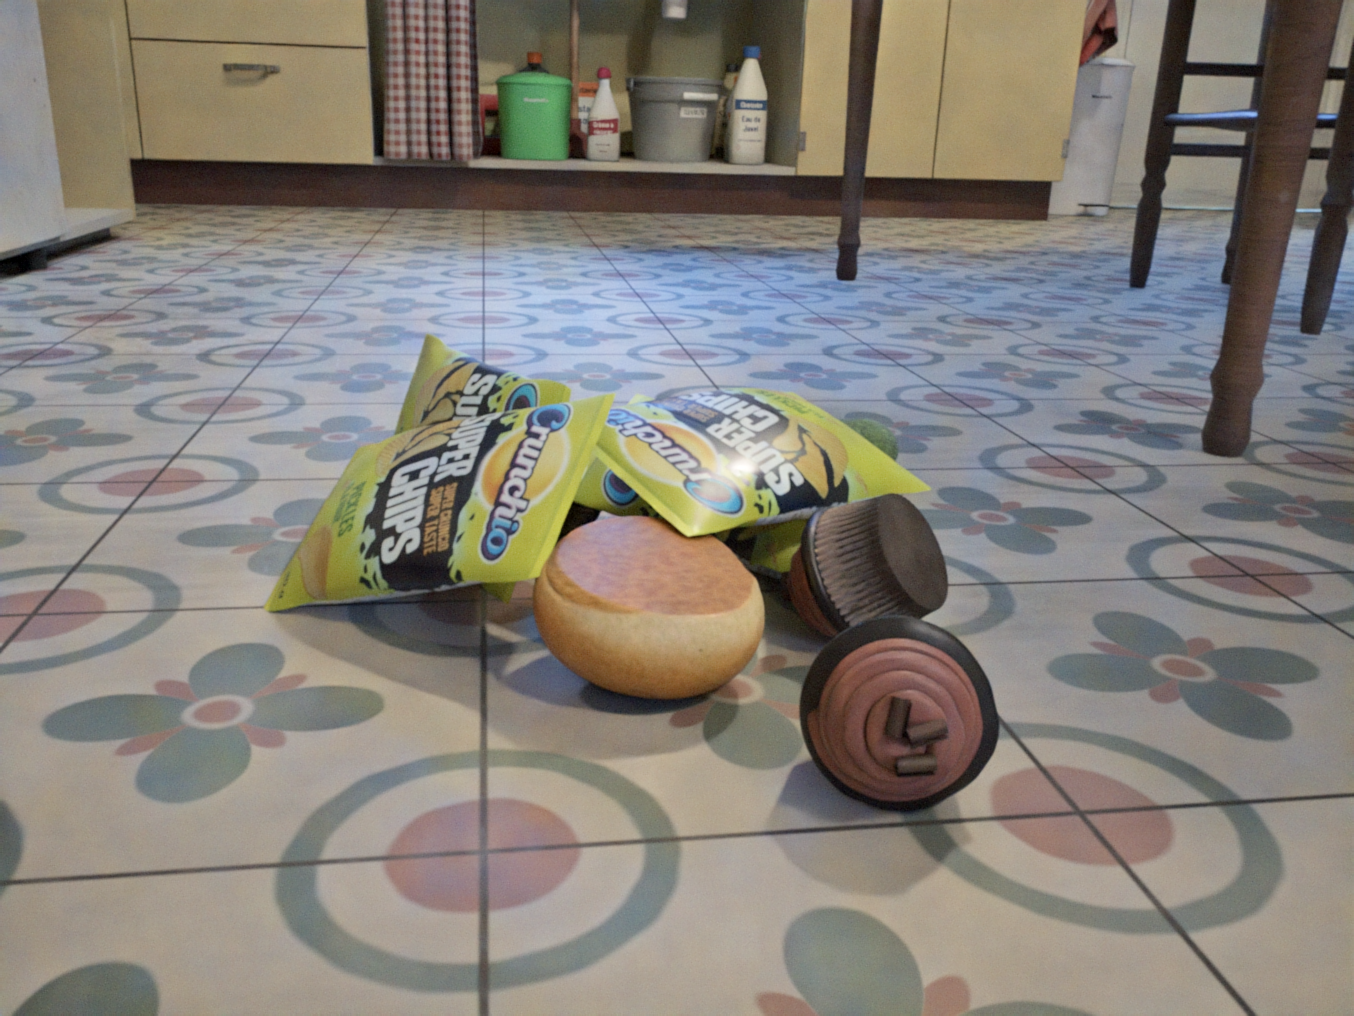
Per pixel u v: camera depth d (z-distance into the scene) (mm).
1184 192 3569
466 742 423
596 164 2736
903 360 1142
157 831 366
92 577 560
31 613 518
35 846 357
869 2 1580
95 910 329
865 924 333
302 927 325
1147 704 467
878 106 2774
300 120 2591
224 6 2495
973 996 307
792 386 1014
